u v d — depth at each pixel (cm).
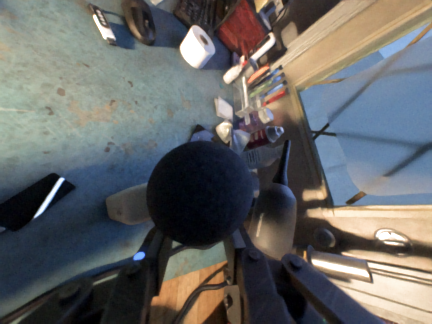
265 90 83.3
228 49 60.0
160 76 30.8
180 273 22.0
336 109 52.5
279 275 6.2
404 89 41.2
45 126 16.6
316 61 64.3
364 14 54.9
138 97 25.8
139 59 28.3
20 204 13.2
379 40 50.5
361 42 51.8
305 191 52.8
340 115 51.0
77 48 21.3
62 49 19.9
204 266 25.1
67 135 17.7
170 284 20.9
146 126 25.2
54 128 17.1
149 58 30.1
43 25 19.2
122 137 22.0
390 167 39.0
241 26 56.2
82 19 23.0
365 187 41.1
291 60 73.9
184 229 5.8
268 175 66.7
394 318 30.6
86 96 20.3
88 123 19.5
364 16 54.7
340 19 58.8
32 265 13.3
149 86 28.1
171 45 36.2
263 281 5.4
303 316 5.8
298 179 55.8
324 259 18.9
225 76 49.2
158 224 6.5
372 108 45.3
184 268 22.6
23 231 13.5
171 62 34.4
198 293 23.2
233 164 6.7
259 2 49.2
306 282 5.4
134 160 22.2
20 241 13.3
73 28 21.7
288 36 77.8
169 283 20.8
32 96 16.6
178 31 40.1
